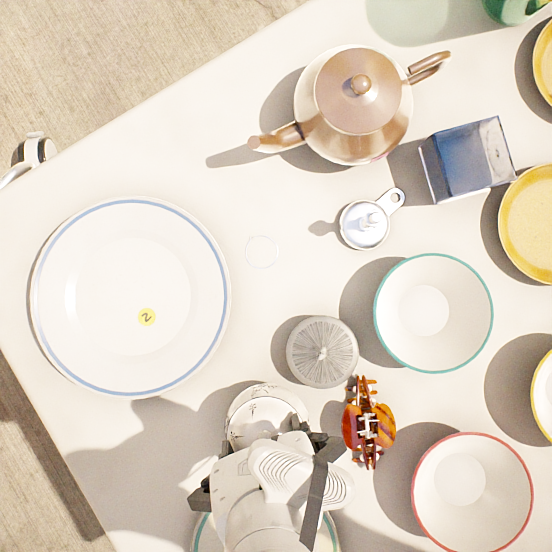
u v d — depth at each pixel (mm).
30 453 1551
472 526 773
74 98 1605
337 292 826
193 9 1614
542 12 844
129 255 816
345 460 812
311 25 849
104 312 812
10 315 832
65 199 840
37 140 1510
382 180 834
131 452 818
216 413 819
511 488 768
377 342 821
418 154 835
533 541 802
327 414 816
